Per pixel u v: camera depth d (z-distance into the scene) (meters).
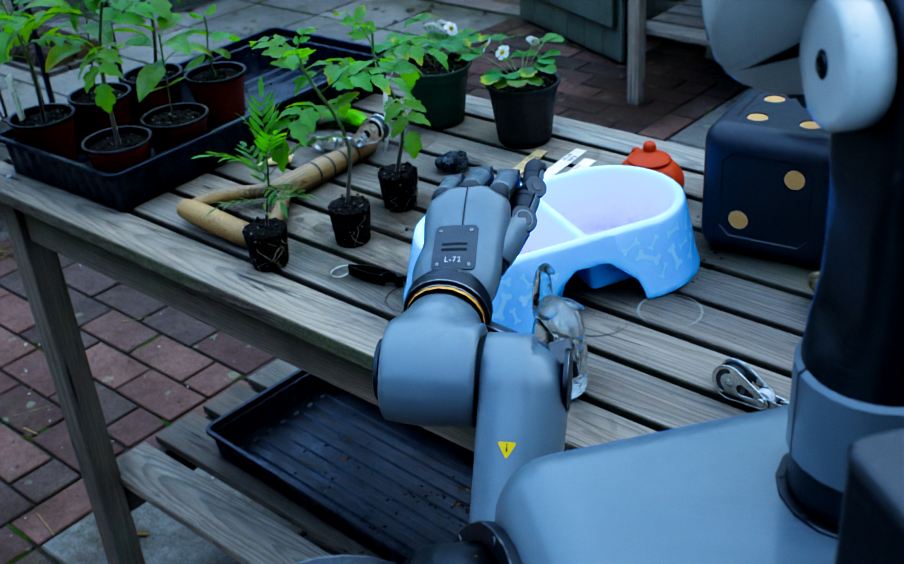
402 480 1.760
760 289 1.160
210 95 1.614
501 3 4.934
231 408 1.964
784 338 1.079
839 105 0.348
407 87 1.220
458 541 0.510
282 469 1.804
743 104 1.205
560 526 0.446
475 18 4.773
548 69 1.459
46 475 2.247
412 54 1.246
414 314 0.767
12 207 1.502
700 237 1.267
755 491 0.454
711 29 0.390
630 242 1.128
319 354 1.207
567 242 1.103
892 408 0.395
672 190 1.198
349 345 1.118
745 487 0.456
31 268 1.588
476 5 4.932
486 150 1.521
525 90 1.485
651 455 0.478
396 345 0.740
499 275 0.842
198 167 1.499
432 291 0.804
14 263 3.063
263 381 2.031
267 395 1.902
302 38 1.197
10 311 2.833
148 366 2.584
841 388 0.401
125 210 1.424
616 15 4.058
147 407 2.430
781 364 1.042
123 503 1.842
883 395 0.393
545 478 0.471
